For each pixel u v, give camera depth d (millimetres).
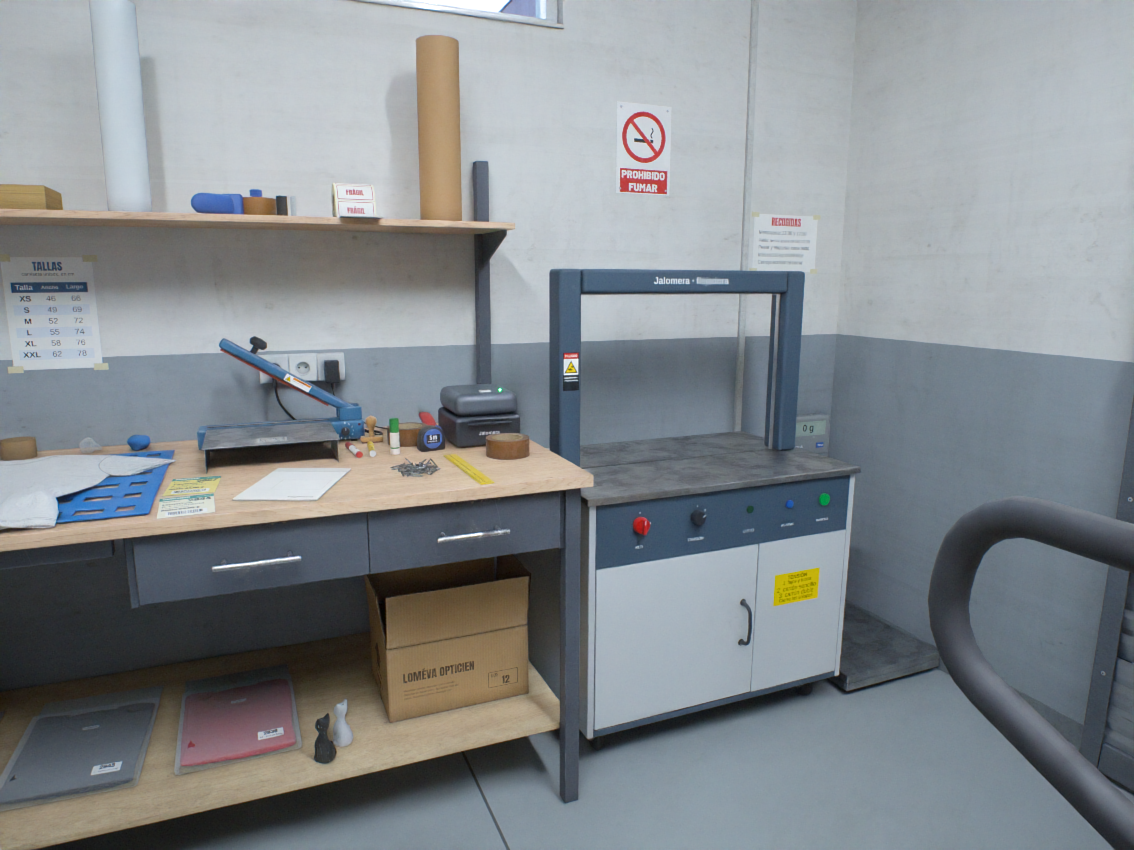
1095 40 2024
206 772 1751
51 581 2097
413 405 2413
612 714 2107
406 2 2185
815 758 2162
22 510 1428
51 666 2133
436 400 2440
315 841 1831
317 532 1590
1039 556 2288
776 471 2237
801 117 2791
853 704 2441
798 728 2310
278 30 2079
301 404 2279
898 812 1936
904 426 2743
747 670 2273
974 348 2450
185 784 1707
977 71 2363
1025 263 2265
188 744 1819
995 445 2404
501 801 1981
